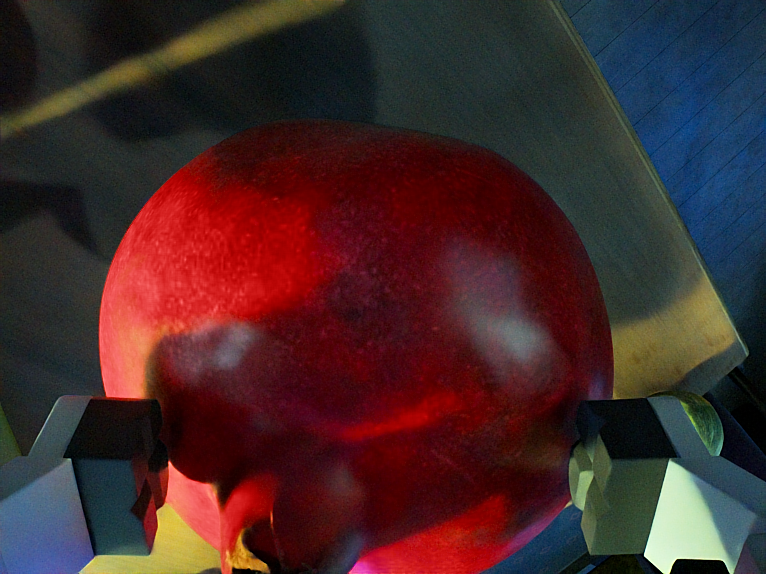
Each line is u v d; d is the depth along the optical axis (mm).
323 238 115
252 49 244
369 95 273
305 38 249
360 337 112
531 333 119
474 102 294
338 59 259
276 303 114
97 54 224
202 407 119
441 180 121
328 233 115
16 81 218
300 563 106
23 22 209
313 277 113
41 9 209
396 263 114
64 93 227
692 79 1710
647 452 108
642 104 1695
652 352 466
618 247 386
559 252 127
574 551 3160
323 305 113
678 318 454
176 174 136
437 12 263
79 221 257
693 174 1925
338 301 113
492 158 132
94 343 291
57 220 253
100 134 241
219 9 231
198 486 125
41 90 224
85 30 218
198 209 123
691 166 1901
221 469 118
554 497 132
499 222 121
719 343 497
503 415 118
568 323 124
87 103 232
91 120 237
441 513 121
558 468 128
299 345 113
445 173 122
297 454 113
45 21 211
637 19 1536
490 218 120
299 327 113
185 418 121
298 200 118
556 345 121
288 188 120
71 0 211
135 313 126
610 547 114
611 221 371
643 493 109
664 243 401
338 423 114
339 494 113
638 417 115
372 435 114
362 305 113
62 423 111
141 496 113
